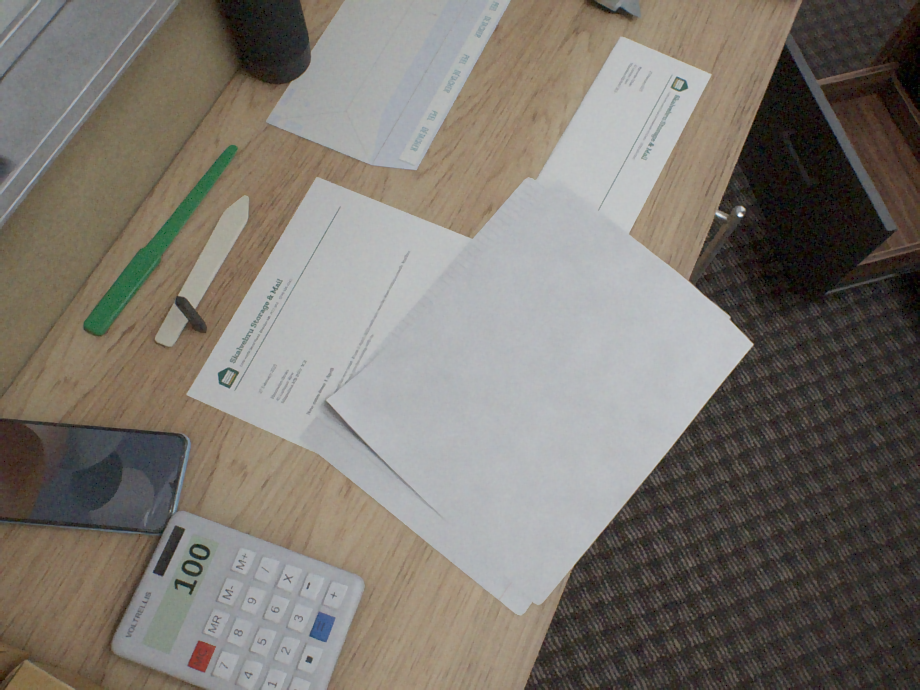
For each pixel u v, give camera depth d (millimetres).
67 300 613
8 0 433
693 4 736
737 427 1417
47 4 452
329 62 696
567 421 585
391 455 569
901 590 1320
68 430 566
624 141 677
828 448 1406
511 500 562
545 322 613
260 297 616
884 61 1389
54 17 461
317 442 575
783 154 1274
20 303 564
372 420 578
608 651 1275
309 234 638
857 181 1115
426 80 696
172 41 600
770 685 1262
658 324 615
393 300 618
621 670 1265
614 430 583
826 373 1458
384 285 623
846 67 1719
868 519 1362
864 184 1108
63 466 556
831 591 1317
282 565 529
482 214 649
